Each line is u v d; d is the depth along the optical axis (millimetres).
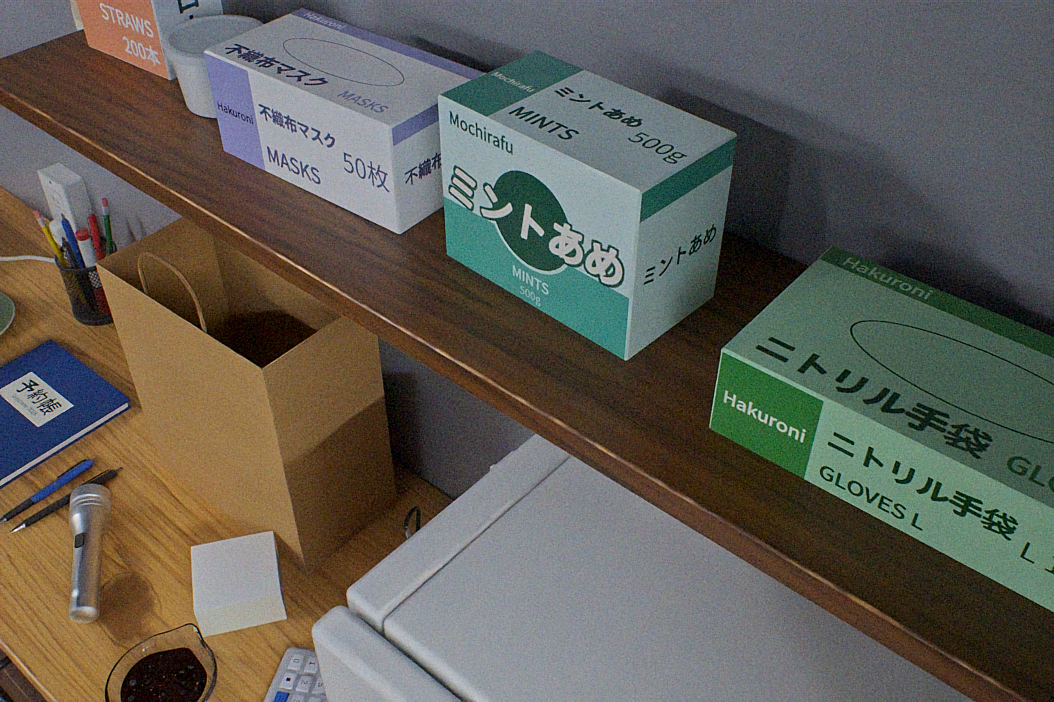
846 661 660
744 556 543
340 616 687
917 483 511
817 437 539
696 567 716
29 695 1294
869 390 527
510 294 684
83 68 935
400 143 694
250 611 1072
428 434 1188
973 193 607
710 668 656
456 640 671
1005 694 468
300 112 732
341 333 1012
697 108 709
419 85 724
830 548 527
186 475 1220
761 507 547
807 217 694
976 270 631
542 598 696
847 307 578
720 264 711
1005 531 490
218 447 1109
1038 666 475
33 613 1098
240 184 786
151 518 1198
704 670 655
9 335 1445
